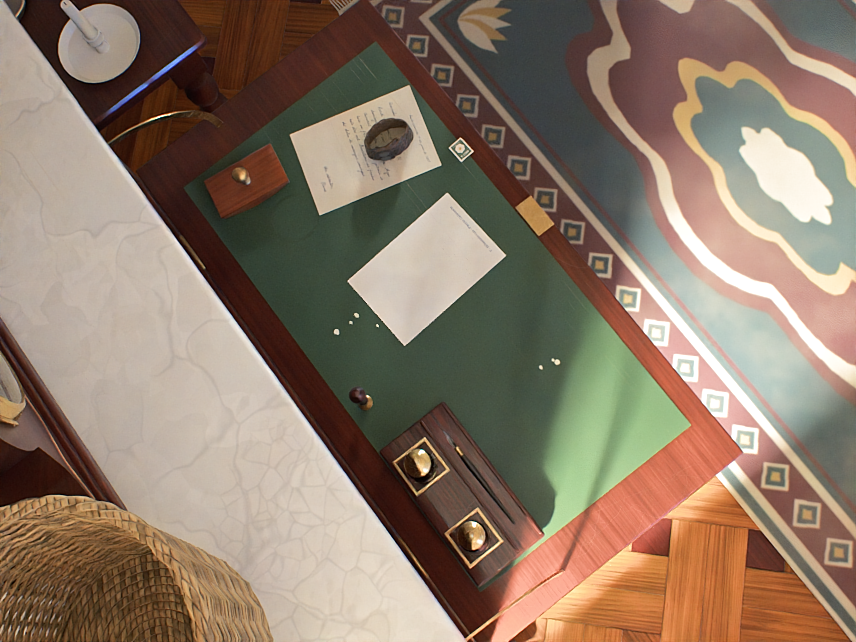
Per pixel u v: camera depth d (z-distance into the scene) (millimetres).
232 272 1996
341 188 2006
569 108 2791
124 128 2919
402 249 1969
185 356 1328
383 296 1955
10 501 1224
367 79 2045
